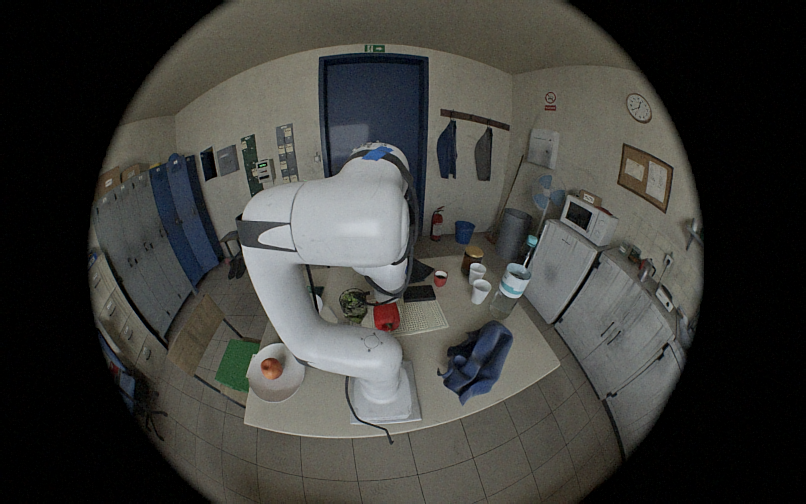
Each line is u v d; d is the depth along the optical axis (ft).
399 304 2.139
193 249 4.805
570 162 3.961
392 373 0.730
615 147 1.954
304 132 5.400
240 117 4.168
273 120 4.762
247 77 3.184
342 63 4.327
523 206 6.945
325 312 2.016
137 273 1.607
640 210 1.702
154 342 1.739
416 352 1.617
